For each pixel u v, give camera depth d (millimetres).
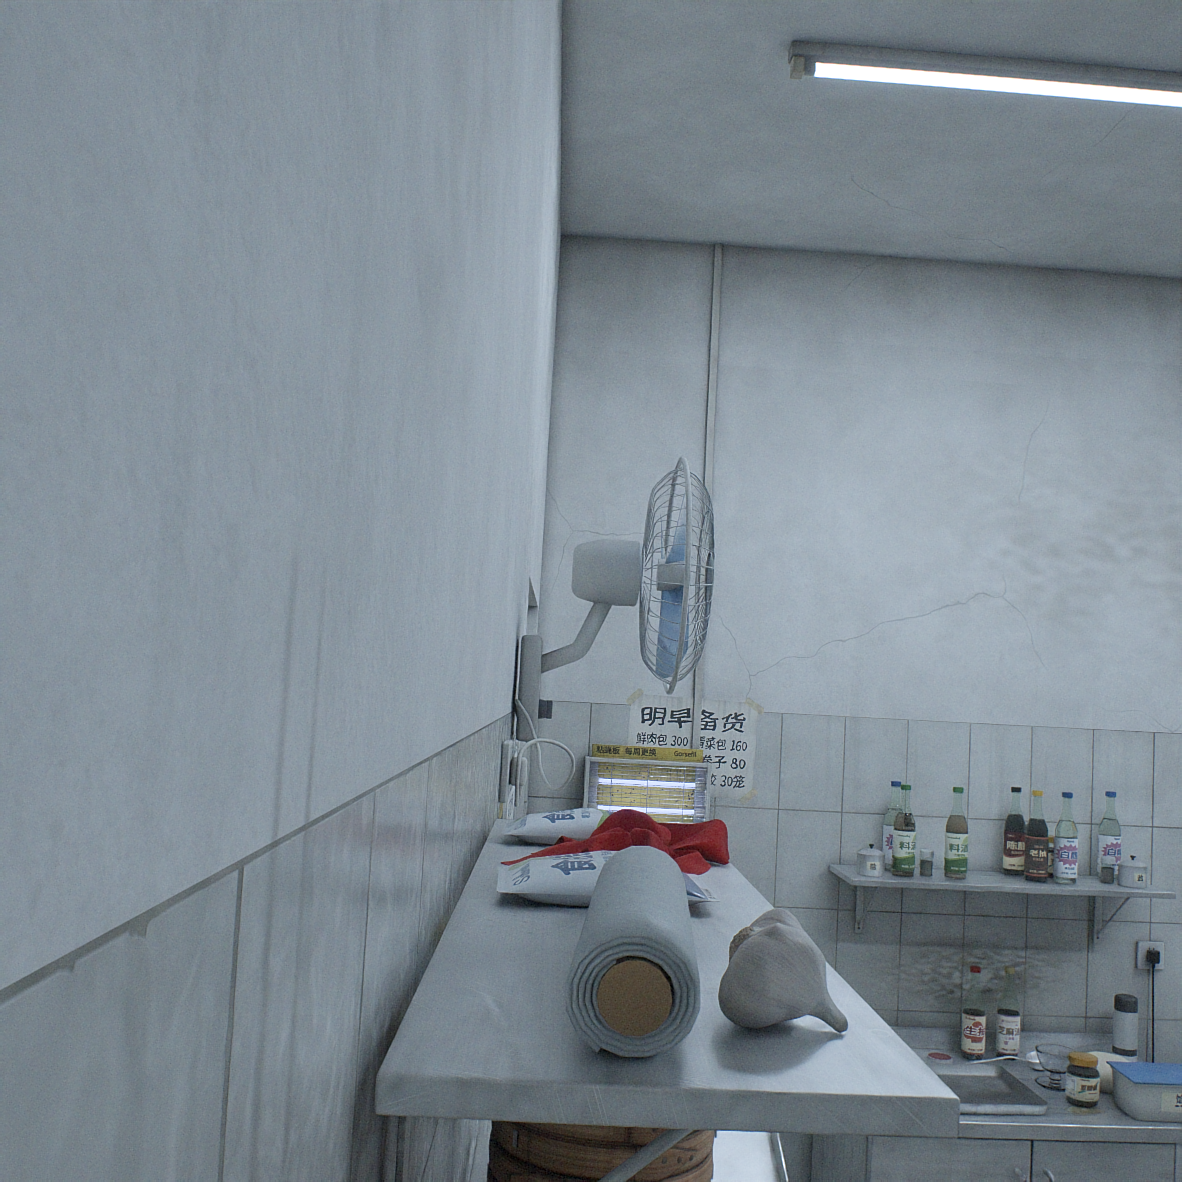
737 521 3503
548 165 2091
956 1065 3117
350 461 379
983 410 3554
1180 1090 2803
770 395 3538
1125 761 3475
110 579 183
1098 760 3473
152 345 195
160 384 200
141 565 197
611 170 3098
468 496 831
